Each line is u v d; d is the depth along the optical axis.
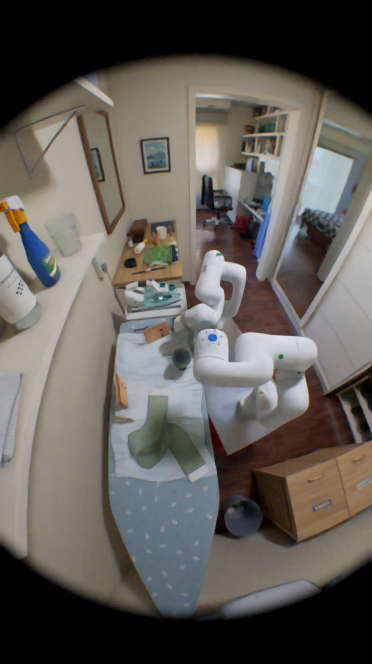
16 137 0.218
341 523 0.583
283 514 0.670
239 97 0.791
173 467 0.527
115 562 0.442
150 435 0.572
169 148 1.094
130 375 0.722
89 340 0.737
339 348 1.314
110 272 1.041
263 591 0.216
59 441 0.432
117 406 0.646
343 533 0.494
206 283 0.610
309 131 0.936
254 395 0.658
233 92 0.738
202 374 0.352
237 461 1.222
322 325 1.511
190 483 0.497
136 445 0.536
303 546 0.522
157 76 0.615
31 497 0.262
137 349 0.797
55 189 0.447
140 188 1.355
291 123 0.973
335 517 0.528
